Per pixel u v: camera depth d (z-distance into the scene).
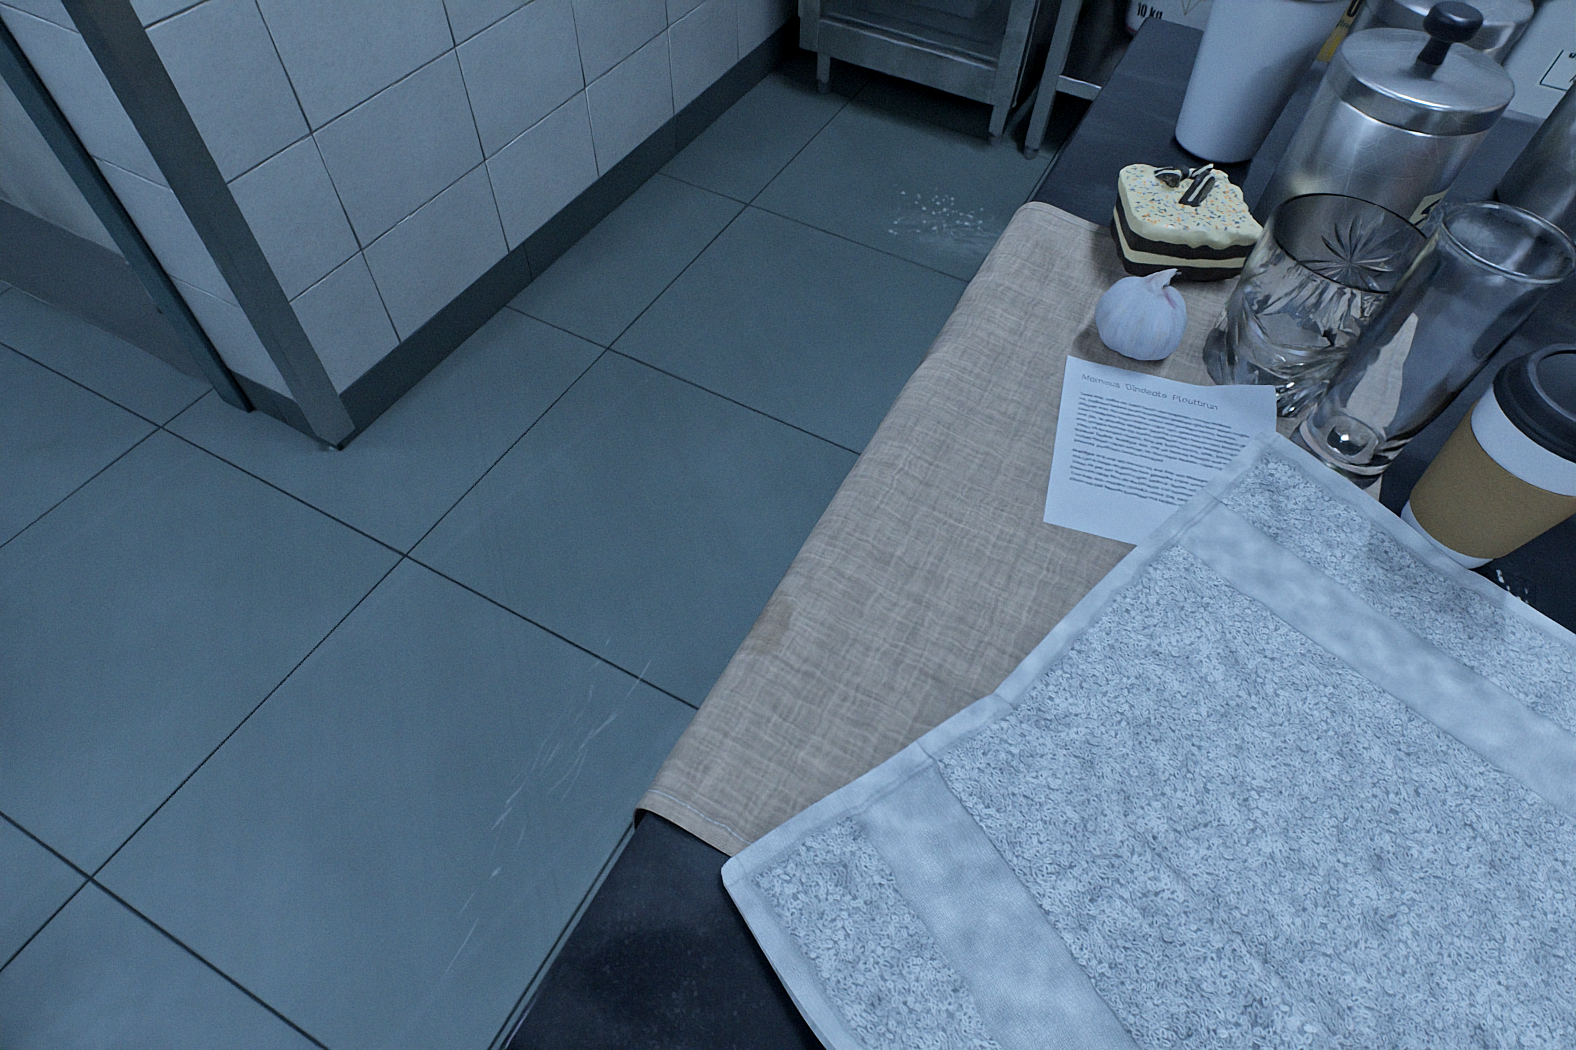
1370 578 0.429
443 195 1.543
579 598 1.405
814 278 1.913
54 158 1.272
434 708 1.282
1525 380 0.373
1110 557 0.435
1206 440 0.485
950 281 1.928
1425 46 0.505
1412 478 0.477
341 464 1.547
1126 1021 0.308
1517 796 0.366
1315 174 0.545
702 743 0.366
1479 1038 0.312
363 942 1.094
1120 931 0.320
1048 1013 0.310
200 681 1.291
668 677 1.329
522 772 1.232
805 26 2.197
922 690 0.387
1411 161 0.509
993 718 0.363
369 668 1.315
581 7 1.667
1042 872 0.333
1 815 1.167
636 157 2.025
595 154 1.886
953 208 2.094
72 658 1.304
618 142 1.940
